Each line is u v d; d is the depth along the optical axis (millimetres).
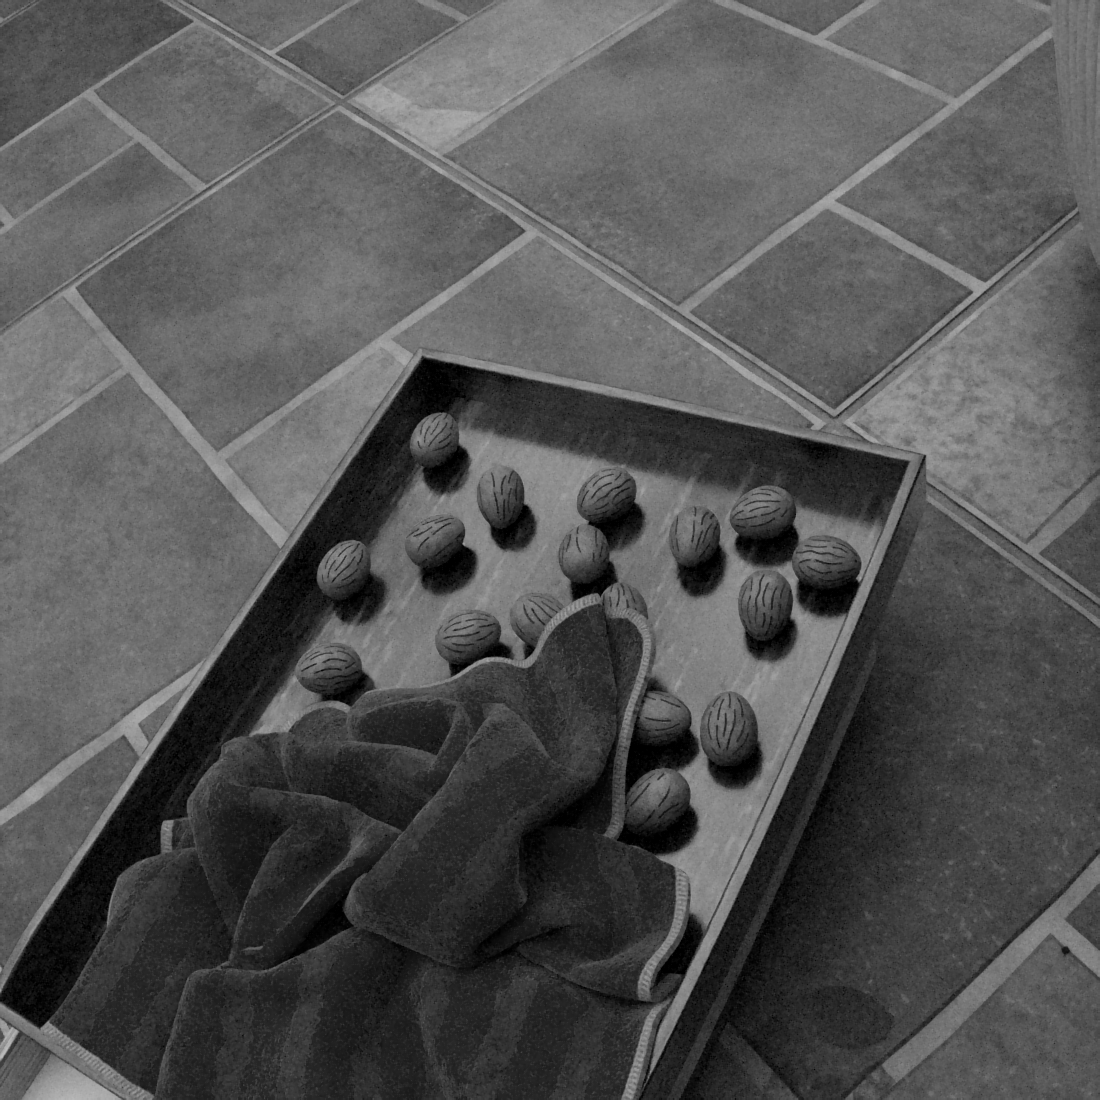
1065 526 535
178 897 451
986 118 704
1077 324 597
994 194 666
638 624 465
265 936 420
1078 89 444
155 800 502
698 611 489
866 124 729
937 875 463
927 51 755
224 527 683
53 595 690
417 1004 406
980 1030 423
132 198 908
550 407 566
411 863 396
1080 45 427
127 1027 423
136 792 491
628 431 550
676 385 650
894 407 601
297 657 533
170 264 843
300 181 857
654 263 709
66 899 471
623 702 454
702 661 476
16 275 893
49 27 1139
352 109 897
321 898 413
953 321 624
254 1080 398
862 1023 437
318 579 536
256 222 843
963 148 694
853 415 607
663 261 708
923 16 778
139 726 621
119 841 489
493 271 743
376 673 516
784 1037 444
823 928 465
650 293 697
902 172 696
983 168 680
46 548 714
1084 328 594
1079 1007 416
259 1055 402
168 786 506
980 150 689
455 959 400
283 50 975
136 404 766
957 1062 419
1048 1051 410
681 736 450
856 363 624
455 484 565
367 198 822
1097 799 459
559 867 416
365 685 514
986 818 470
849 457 489
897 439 589
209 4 1065
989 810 471
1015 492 552
